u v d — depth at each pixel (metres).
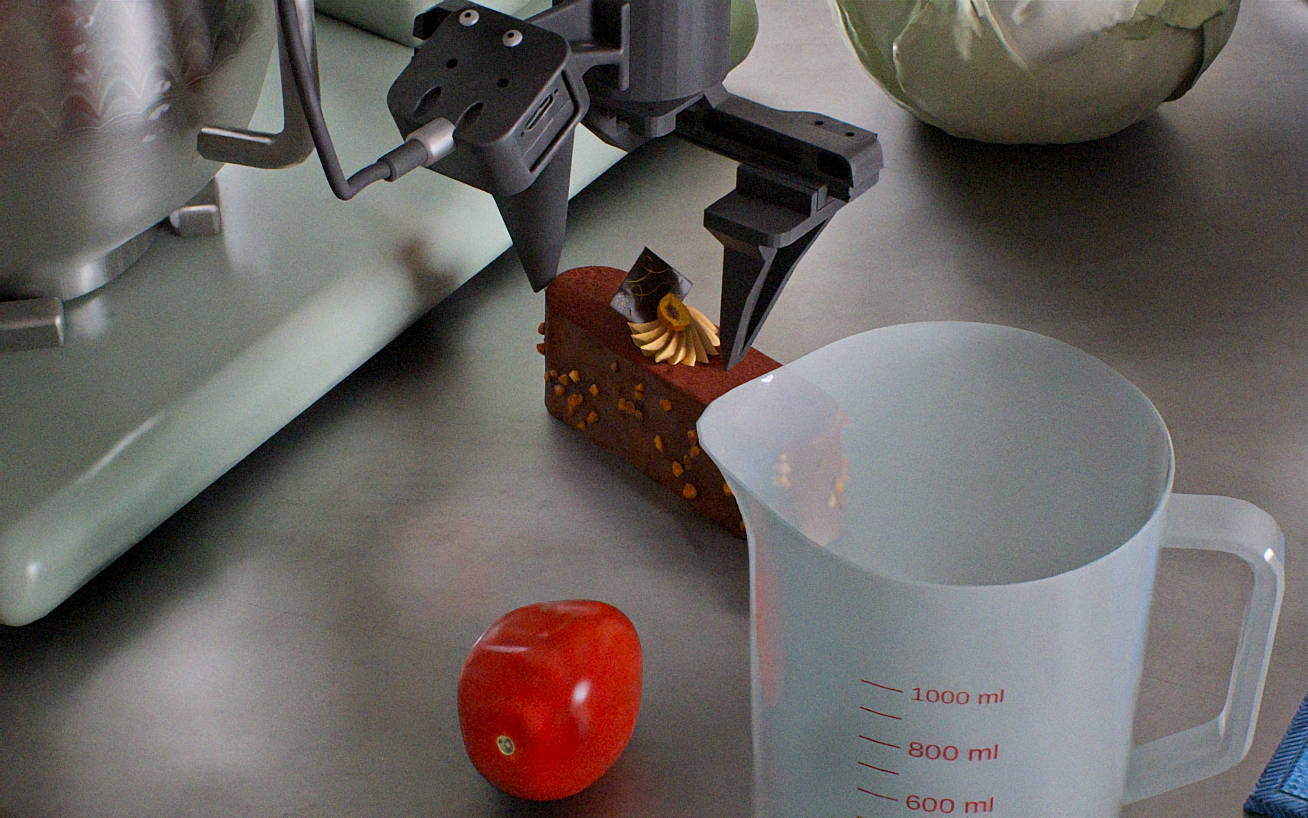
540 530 1.130
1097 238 1.259
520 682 0.995
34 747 1.051
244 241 1.184
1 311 1.133
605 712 1.004
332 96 1.256
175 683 1.073
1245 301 1.228
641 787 1.035
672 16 1.051
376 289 1.170
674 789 1.034
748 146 1.070
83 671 1.078
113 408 1.111
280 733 1.055
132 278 1.167
